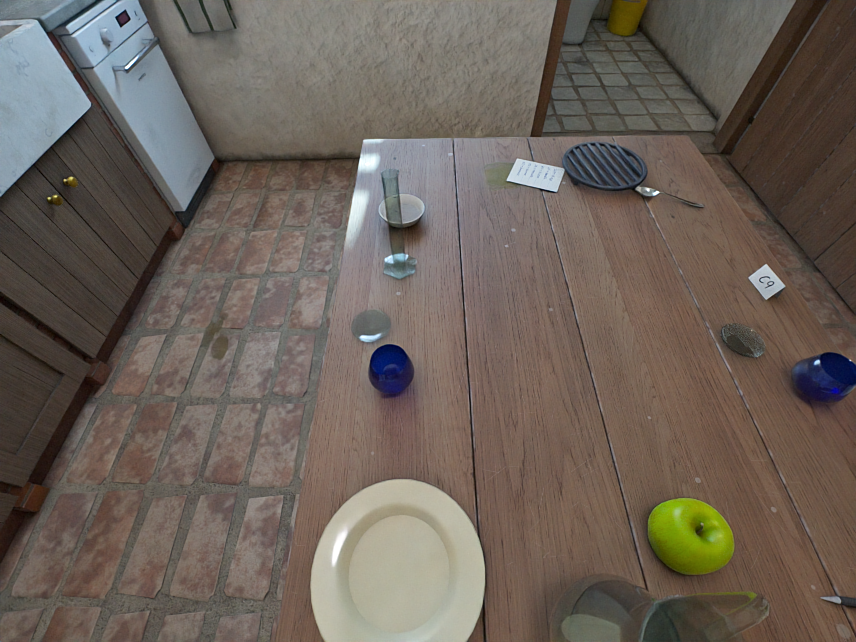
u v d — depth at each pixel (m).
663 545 0.414
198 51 1.807
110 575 1.085
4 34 1.140
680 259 0.710
